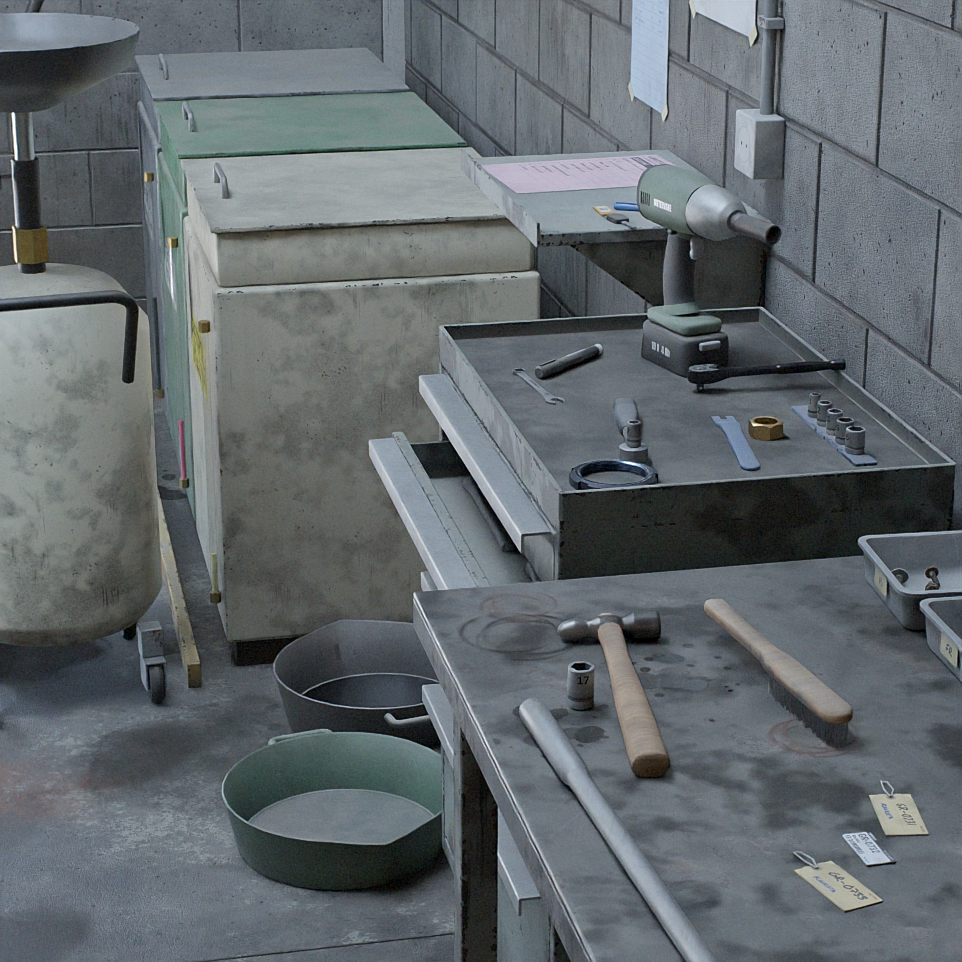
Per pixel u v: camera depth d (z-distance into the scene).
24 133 3.958
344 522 4.265
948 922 1.737
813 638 2.240
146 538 4.157
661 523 2.520
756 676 2.156
